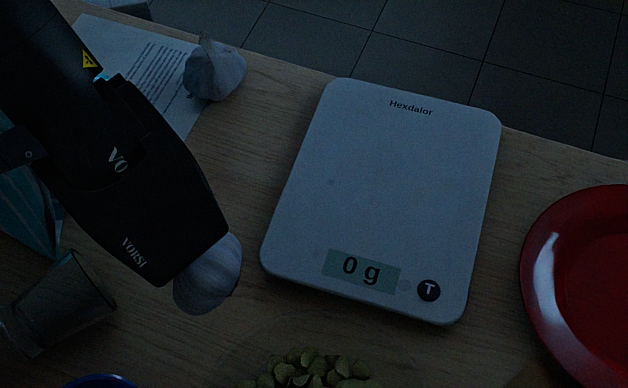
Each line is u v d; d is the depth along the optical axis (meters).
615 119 1.584
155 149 0.417
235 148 0.615
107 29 0.700
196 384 0.498
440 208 0.557
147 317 0.527
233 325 0.522
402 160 0.584
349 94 0.626
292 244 0.540
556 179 0.593
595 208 0.557
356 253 0.535
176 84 0.658
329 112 0.614
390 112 0.614
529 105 1.610
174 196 0.419
